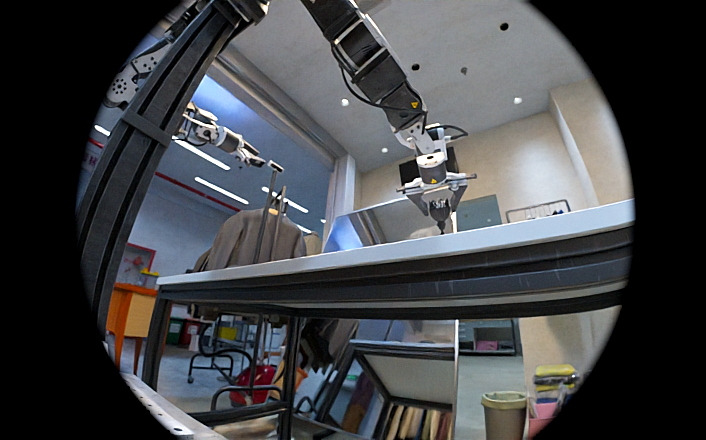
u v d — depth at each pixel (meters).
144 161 0.256
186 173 4.266
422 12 1.764
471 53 2.041
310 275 0.401
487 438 0.969
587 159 1.847
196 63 0.328
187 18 0.403
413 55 2.118
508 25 1.754
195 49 0.318
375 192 3.560
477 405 1.742
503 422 0.931
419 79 2.344
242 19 0.504
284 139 3.410
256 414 0.950
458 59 2.111
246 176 4.314
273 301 0.441
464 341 5.633
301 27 1.922
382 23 1.873
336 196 3.005
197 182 4.550
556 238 0.223
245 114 2.995
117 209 0.218
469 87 2.374
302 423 1.351
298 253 1.634
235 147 0.638
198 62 0.331
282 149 3.609
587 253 0.208
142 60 0.394
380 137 3.132
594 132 1.862
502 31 1.808
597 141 1.827
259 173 4.213
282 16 1.832
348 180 3.021
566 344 1.739
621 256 0.192
